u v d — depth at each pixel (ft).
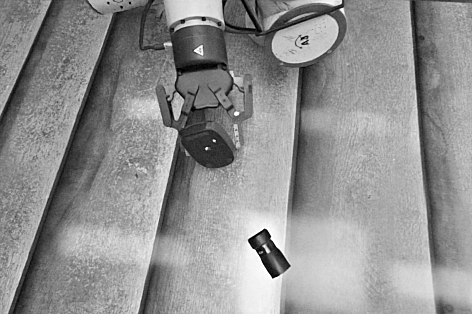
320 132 1.556
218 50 1.050
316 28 1.093
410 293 1.271
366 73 1.659
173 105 1.674
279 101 1.636
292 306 1.285
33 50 1.884
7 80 1.816
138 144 1.605
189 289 1.337
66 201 1.522
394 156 1.484
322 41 1.170
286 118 1.597
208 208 1.458
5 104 1.756
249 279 1.334
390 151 1.494
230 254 1.377
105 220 1.473
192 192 1.492
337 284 1.302
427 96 1.585
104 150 1.607
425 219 1.370
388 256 1.327
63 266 1.411
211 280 1.344
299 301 1.290
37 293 1.377
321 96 1.629
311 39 1.154
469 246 1.318
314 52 1.239
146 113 1.668
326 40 1.166
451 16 1.753
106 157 1.592
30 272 1.412
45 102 1.741
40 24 1.957
